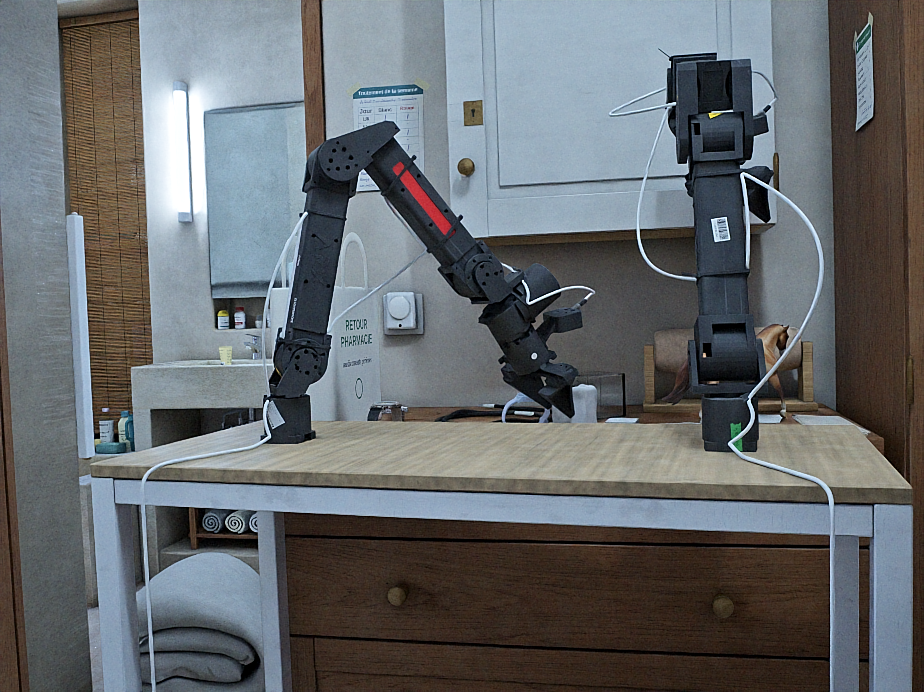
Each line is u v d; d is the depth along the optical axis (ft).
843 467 2.739
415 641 4.508
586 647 4.297
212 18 12.214
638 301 5.526
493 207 4.975
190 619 7.644
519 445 3.407
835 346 5.273
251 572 9.077
